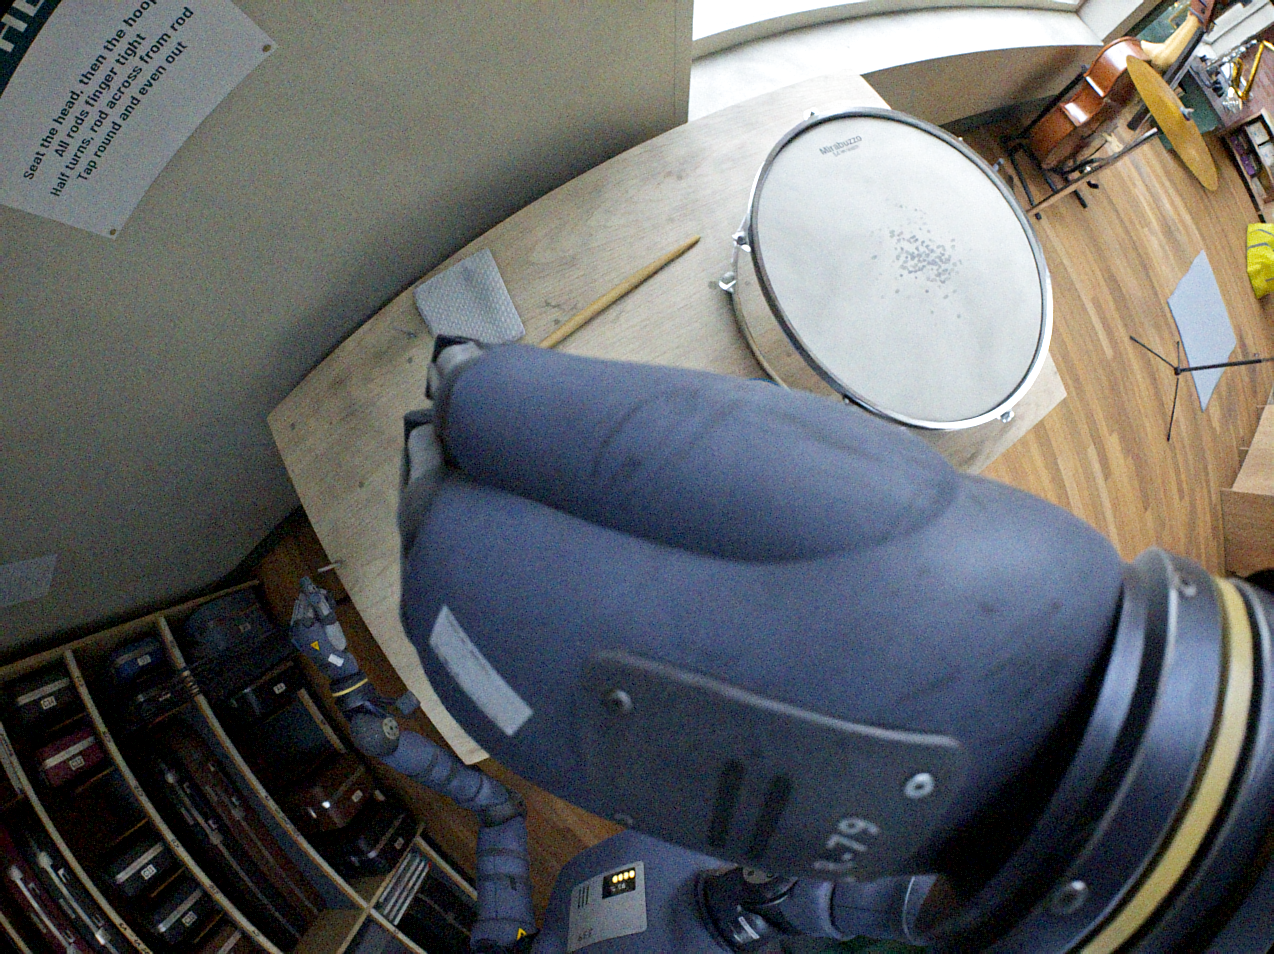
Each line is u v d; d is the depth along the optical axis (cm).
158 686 78.8
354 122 33.7
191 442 58.9
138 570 73.1
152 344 36.2
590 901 44.0
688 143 56.2
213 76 17.0
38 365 19.9
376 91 31.8
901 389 42.0
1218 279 111.1
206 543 95.2
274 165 31.3
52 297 17.4
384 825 120.0
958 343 41.4
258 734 136.0
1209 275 111.3
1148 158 111.0
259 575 141.8
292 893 82.1
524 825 66.5
